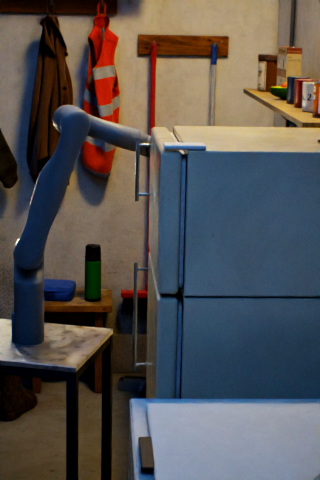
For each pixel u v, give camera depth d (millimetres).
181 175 2580
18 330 3243
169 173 2565
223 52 4947
